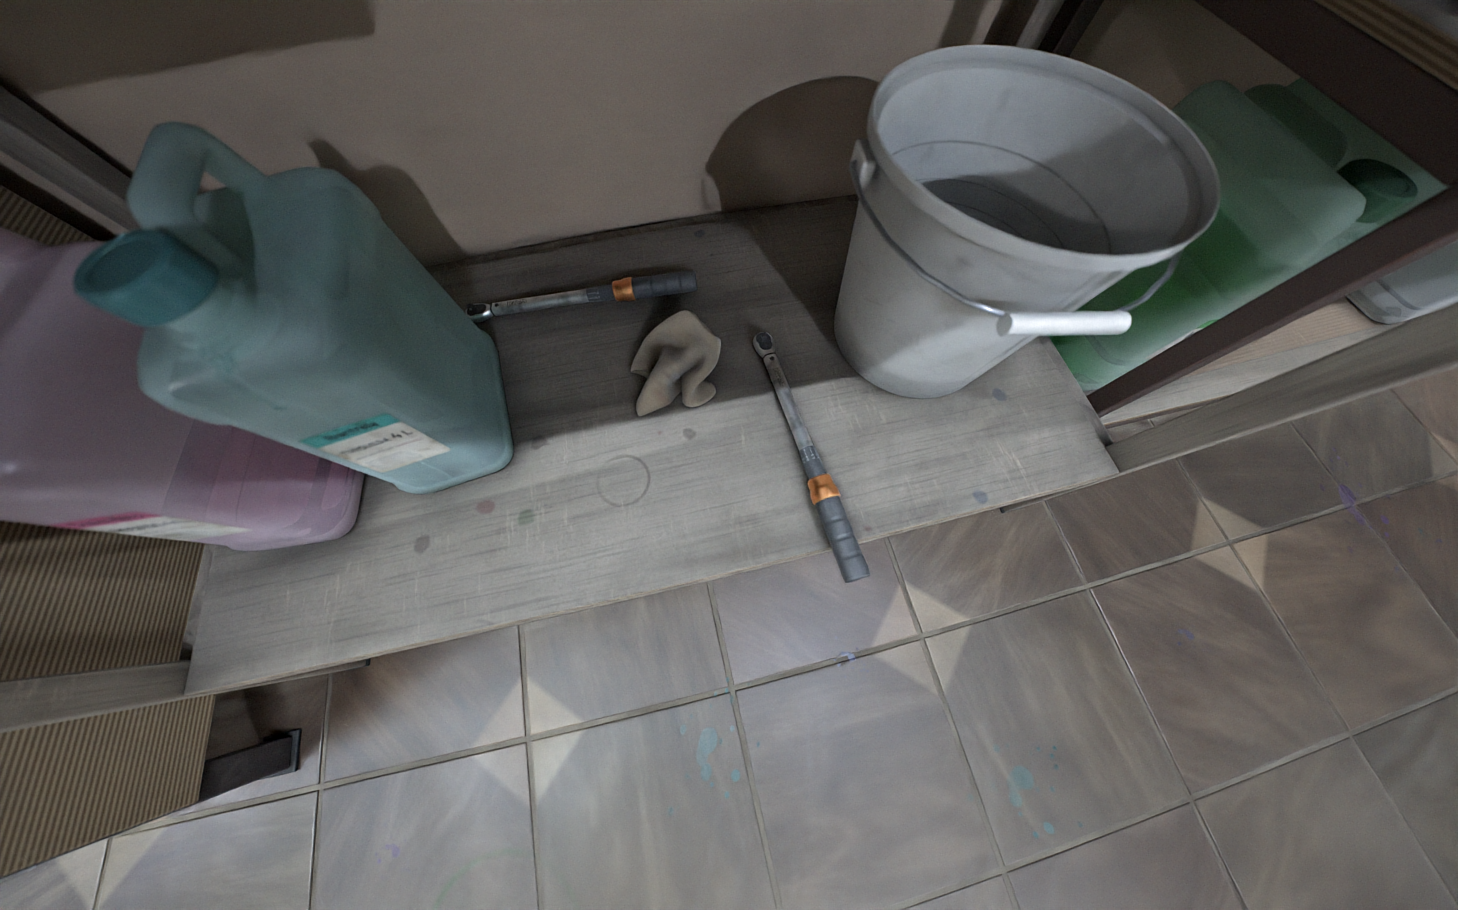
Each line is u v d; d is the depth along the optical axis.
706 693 0.523
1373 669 0.531
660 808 0.474
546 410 0.438
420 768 0.484
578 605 0.365
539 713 0.510
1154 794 0.479
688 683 0.526
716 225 0.545
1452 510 0.620
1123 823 0.470
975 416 0.440
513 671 0.528
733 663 0.536
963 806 0.476
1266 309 0.321
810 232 0.542
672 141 0.483
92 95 0.317
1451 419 0.685
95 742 0.323
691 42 0.396
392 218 0.483
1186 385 0.593
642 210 0.561
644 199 0.546
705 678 0.528
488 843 0.458
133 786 0.339
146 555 0.383
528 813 0.470
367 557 0.378
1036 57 0.306
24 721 0.247
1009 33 0.423
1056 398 0.449
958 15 0.421
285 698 0.510
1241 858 0.454
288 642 0.348
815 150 0.535
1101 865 0.453
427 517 0.393
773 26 0.398
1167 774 0.486
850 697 0.521
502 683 0.522
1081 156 0.329
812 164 0.553
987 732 0.505
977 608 0.562
